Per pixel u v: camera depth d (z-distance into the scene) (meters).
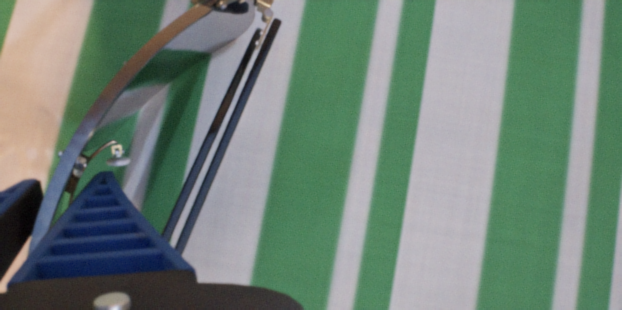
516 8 0.330
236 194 0.309
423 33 0.326
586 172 0.316
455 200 0.311
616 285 0.306
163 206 0.306
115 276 0.175
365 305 0.301
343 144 0.314
